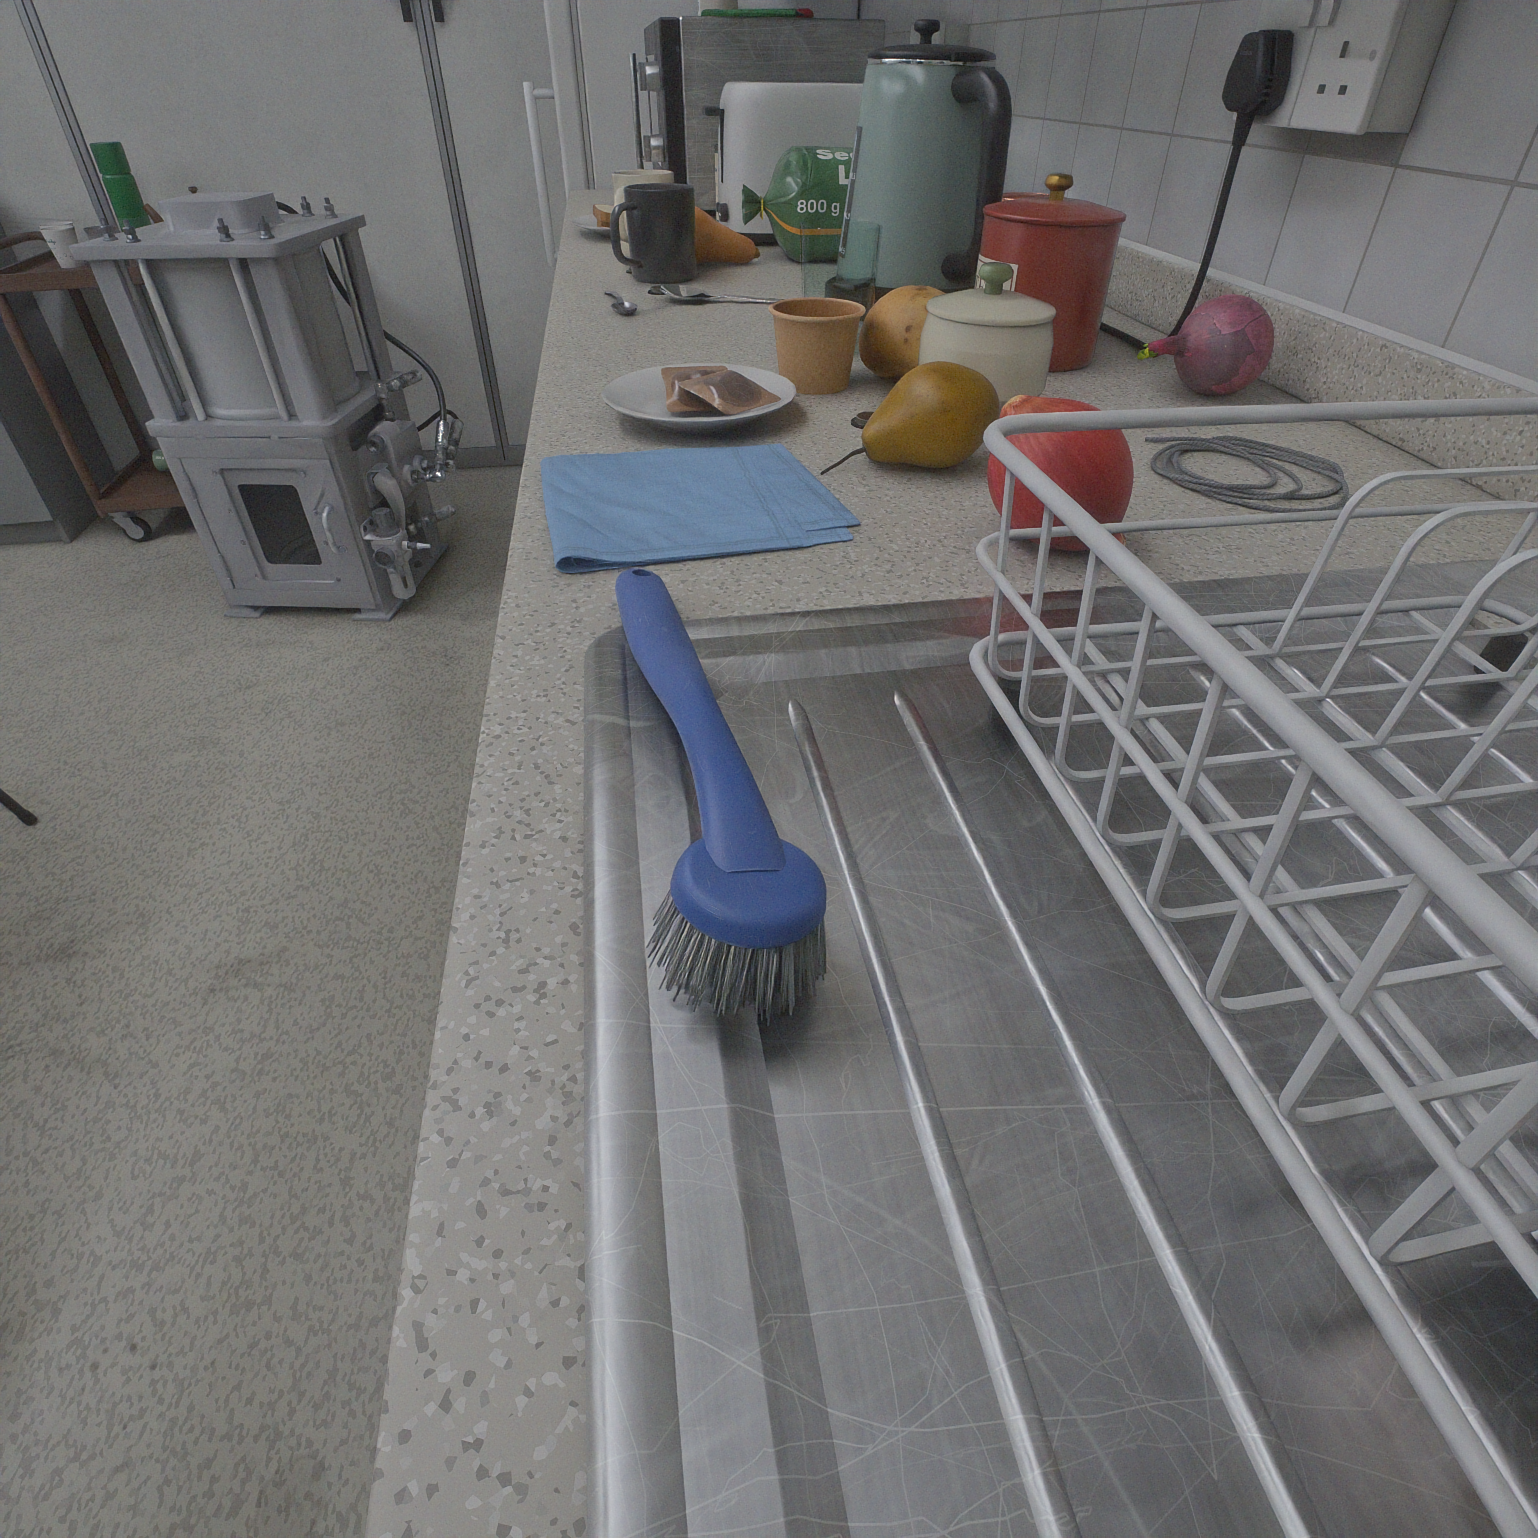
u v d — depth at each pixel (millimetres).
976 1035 234
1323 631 402
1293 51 594
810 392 665
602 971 239
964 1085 222
